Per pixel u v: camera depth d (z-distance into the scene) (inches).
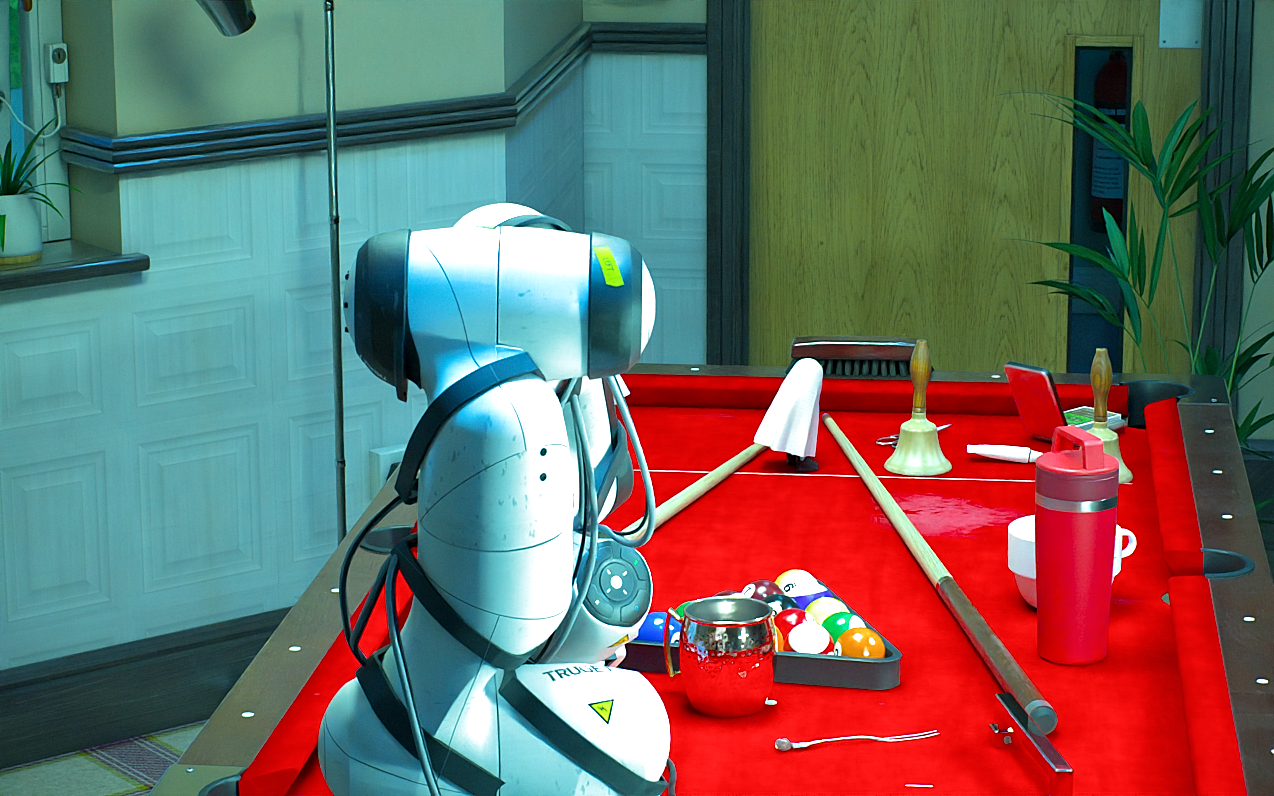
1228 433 156.45
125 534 205.03
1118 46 255.28
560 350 88.90
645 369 169.80
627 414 95.56
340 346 204.62
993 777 114.49
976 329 261.83
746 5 256.34
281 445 211.29
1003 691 123.63
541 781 91.60
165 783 109.47
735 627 119.60
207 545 209.06
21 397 198.59
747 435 162.21
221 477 208.81
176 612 208.49
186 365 205.63
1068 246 209.97
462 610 88.98
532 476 87.39
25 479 199.79
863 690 123.76
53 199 204.63
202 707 210.12
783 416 154.19
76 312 199.95
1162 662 127.04
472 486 87.22
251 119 205.41
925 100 258.02
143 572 206.38
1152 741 118.13
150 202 201.86
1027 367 158.18
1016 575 133.58
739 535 144.60
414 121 212.22
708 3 253.23
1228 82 250.49
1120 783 113.89
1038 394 158.65
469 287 88.35
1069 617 126.03
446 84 214.42
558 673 92.71
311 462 213.02
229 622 210.90
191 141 202.27
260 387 209.46
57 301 198.98
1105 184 326.58
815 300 262.72
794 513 148.13
